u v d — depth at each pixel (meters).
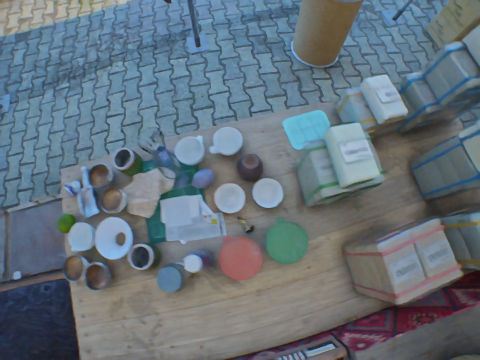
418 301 0.676
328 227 0.791
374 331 0.595
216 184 0.835
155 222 0.798
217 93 1.801
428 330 0.533
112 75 1.876
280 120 0.900
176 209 0.808
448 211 0.796
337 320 0.707
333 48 1.660
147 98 1.797
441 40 1.915
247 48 1.922
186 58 1.902
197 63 1.887
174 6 2.106
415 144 0.872
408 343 0.526
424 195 0.798
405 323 0.575
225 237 0.713
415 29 2.021
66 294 0.764
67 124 1.755
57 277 0.803
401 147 0.869
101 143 1.699
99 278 0.736
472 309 0.544
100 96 1.819
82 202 0.793
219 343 0.694
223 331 0.705
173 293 0.738
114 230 0.765
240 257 0.696
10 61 1.976
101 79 1.871
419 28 2.026
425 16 2.078
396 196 0.816
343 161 0.592
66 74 1.905
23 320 0.702
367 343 0.546
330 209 0.807
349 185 0.602
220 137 0.852
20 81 1.906
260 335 0.700
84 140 1.710
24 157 1.683
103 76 1.879
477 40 0.585
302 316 0.714
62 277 0.803
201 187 0.796
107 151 1.684
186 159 0.850
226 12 2.065
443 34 1.881
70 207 0.816
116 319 0.711
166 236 0.785
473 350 0.518
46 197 1.021
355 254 0.669
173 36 1.982
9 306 0.730
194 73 1.854
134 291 0.738
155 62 1.904
